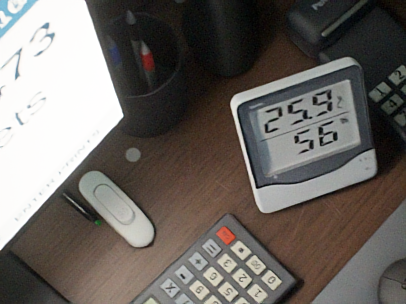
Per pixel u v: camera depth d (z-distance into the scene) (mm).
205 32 967
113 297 925
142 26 928
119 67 901
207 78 993
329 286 915
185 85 952
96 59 738
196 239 939
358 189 948
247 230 940
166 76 993
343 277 917
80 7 667
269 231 938
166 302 909
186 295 908
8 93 661
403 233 928
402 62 960
